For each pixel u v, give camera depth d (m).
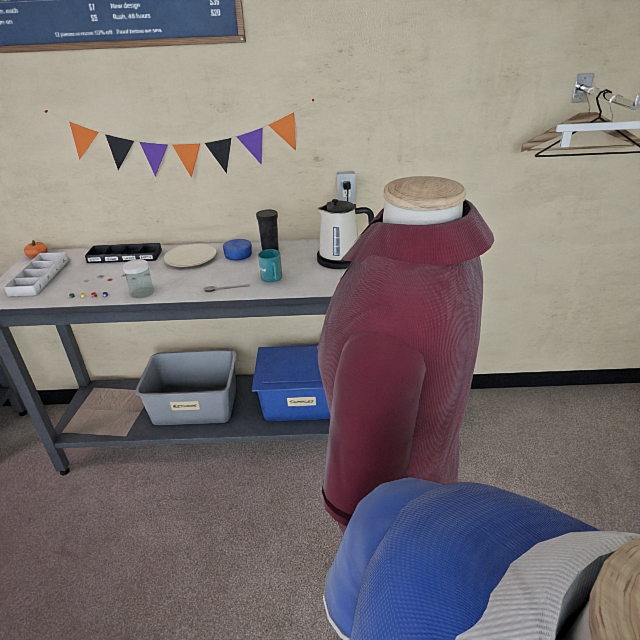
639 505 2.015
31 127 1.911
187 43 1.750
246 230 2.148
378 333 0.618
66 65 1.799
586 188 2.066
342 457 0.637
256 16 1.725
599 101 1.885
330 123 1.916
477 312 0.716
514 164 2.009
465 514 0.363
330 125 1.920
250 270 1.918
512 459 2.236
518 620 0.264
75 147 1.953
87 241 2.166
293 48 1.778
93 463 2.309
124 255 2.007
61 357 2.501
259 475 2.215
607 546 0.276
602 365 2.569
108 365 2.531
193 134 1.932
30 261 2.062
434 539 0.350
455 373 0.686
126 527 2.020
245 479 2.199
